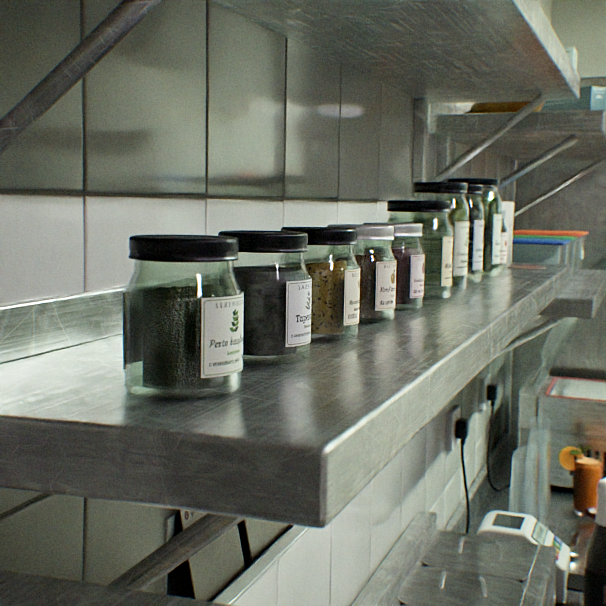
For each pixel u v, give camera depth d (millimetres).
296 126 1099
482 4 870
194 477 429
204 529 524
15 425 459
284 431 435
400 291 934
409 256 930
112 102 722
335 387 539
